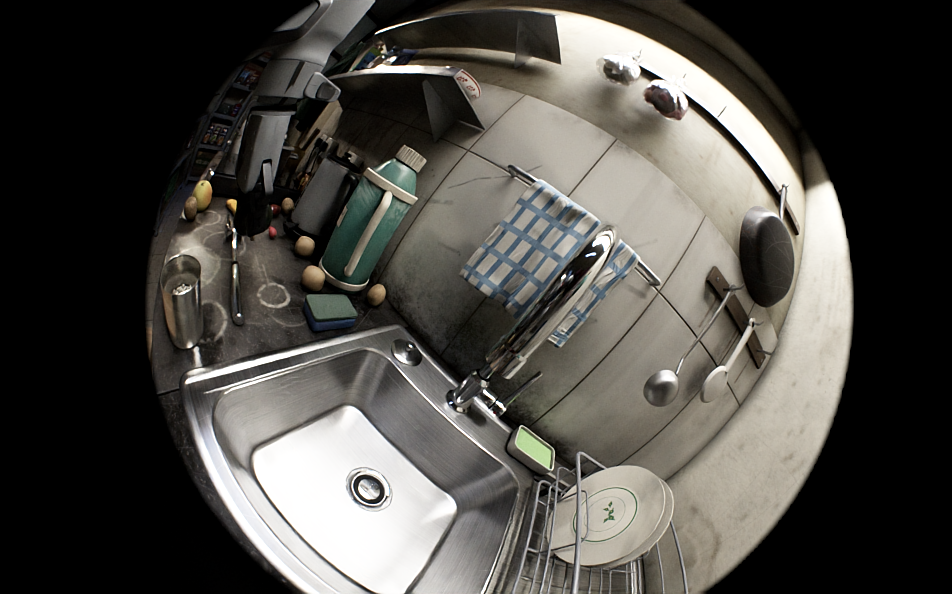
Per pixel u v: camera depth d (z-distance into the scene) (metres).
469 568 0.132
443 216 0.438
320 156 0.578
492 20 0.218
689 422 0.324
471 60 0.394
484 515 0.250
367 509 0.203
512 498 0.257
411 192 0.362
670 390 0.283
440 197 0.437
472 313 0.436
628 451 0.367
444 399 0.360
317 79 0.084
